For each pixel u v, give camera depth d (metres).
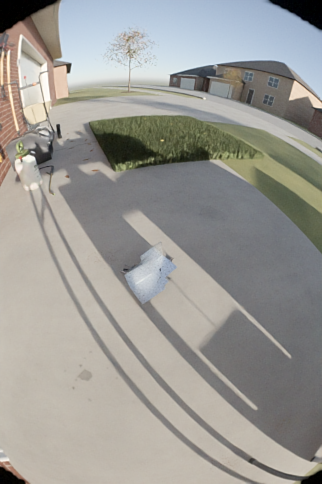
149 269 0.761
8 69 0.794
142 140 1.639
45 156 1.432
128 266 0.817
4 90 0.920
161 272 0.798
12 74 1.046
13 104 1.372
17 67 1.114
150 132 1.825
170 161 1.534
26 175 1.039
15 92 1.346
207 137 1.970
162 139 1.719
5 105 1.134
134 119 2.269
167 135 1.827
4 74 0.825
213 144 1.767
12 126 1.455
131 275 0.706
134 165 1.385
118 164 1.309
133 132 1.907
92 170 1.354
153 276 0.782
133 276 0.719
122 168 1.345
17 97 1.465
